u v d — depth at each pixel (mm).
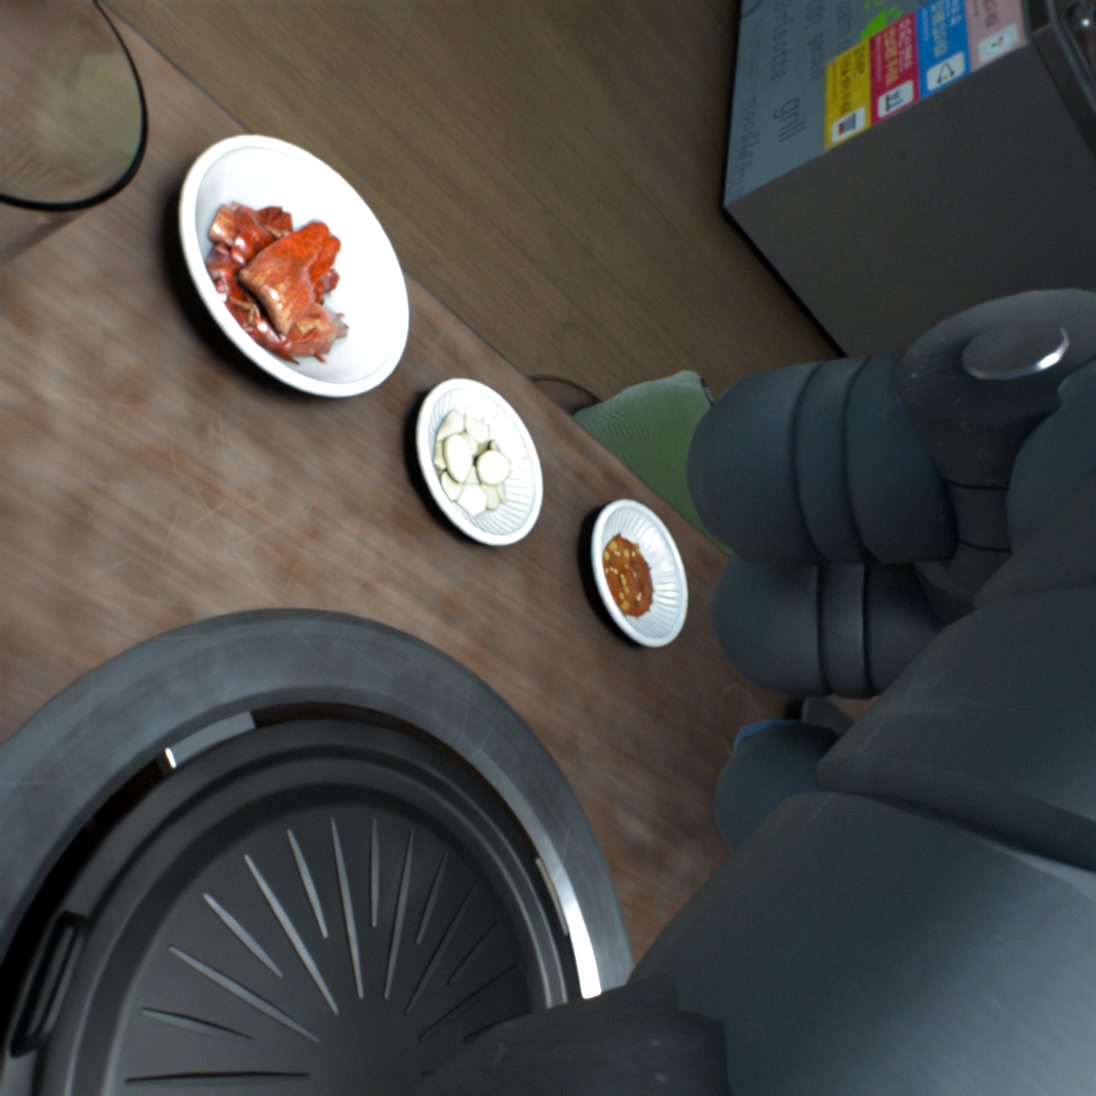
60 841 401
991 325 100
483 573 613
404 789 538
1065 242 2584
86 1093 388
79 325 463
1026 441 90
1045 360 92
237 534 496
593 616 679
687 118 2711
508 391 674
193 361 502
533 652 627
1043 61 2235
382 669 536
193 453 489
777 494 105
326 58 1751
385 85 1846
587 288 2159
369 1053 465
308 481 535
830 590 124
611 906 617
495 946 543
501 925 551
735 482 107
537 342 1983
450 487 593
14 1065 370
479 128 2022
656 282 2374
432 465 589
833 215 2608
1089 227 2541
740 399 109
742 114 2780
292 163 534
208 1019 422
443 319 645
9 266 446
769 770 137
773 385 108
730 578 131
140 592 452
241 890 448
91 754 416
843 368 106
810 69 2678
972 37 2330
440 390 591
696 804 709
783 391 106
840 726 852
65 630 424
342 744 507
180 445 485
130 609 447
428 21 1989
